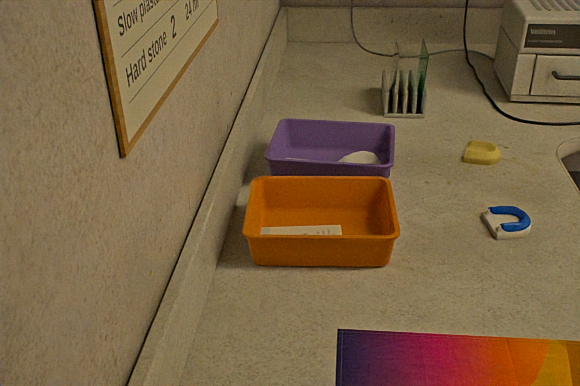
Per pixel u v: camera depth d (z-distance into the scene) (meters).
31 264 0.405
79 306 0.481
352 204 1.017
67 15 0.444
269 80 1.439
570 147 1.241
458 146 1.224
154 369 0.616
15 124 0.380
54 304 0.439
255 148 1.231
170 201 0.724
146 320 0.649
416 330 0.785
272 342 0.771
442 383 0.709
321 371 0.729
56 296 0.442
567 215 1.006
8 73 0.370
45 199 0.421
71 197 0.461
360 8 1.755
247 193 1.082
